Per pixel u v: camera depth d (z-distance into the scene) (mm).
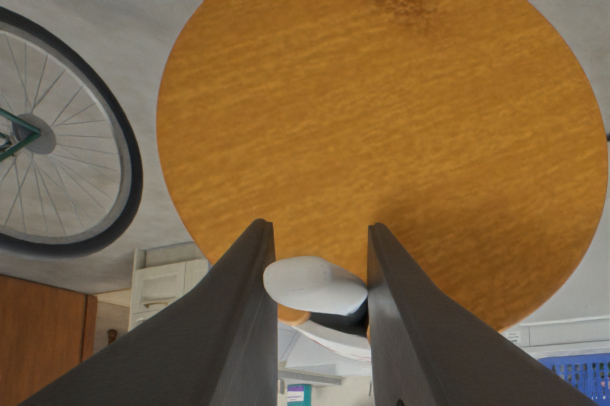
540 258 136
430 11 141
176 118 122
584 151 144
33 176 2548
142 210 2948
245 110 126
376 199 129
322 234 125
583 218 140
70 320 4400
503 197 136
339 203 127
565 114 145
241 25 129
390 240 86
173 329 56
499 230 135
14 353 4014
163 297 3372
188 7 1575
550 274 136
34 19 1607
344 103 131
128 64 1807
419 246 129
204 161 122
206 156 122
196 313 59
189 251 3428
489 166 137
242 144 124
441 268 130
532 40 146
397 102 134
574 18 1649
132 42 1708
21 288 4088
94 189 2692
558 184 141
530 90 144
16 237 1387
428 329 63
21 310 4077
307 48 132
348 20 135
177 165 120
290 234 123
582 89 147
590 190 142
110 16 1602
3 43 1701
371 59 135
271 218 123
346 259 125
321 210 126
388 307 74
